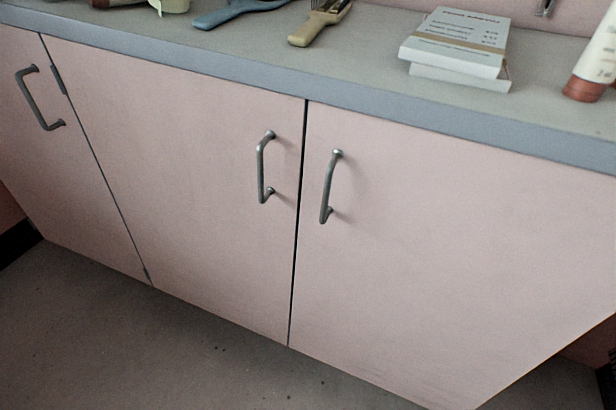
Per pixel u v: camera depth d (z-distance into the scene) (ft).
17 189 2.800
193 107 1.462
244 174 1.607
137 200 2.154
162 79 1.429
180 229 2.174
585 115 1.017
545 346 1.553
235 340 3.038
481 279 1.446
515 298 1.439
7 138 2.301
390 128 1.169
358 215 1.488
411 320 1.829
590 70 1.031
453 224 1.321
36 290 3.277
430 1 1.758
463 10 1.563
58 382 2.710
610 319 2.656
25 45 1.630
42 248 3.637
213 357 2.918
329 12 1.598
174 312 3.196
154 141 1.712
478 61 1.083
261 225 1.809
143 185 2.014
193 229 2.111
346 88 1.104
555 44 1.518
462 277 1.481
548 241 1.207
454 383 2.069
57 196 2.587
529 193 1.122
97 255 3.061
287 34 1.397
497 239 1.285
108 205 2.354
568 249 1.197
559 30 1.634
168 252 2.455
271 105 1.300
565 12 1.586
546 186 1.085
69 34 1.428
